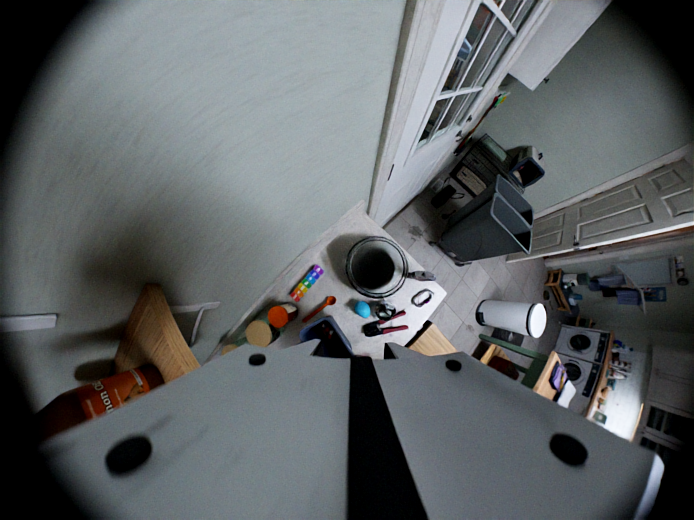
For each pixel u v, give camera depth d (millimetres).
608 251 689
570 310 1311
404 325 560
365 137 274
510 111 872
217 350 413
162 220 95
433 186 1754
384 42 99
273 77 83
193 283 188
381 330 546
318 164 250
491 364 1136
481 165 1689
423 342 567
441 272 1547
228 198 159
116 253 58
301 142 183
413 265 612
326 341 531
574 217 835
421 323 571
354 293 579
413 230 1612
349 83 140
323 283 578
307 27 54
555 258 1514
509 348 982
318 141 204
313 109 147
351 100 170
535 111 676
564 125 540
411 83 183
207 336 324
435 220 1657
